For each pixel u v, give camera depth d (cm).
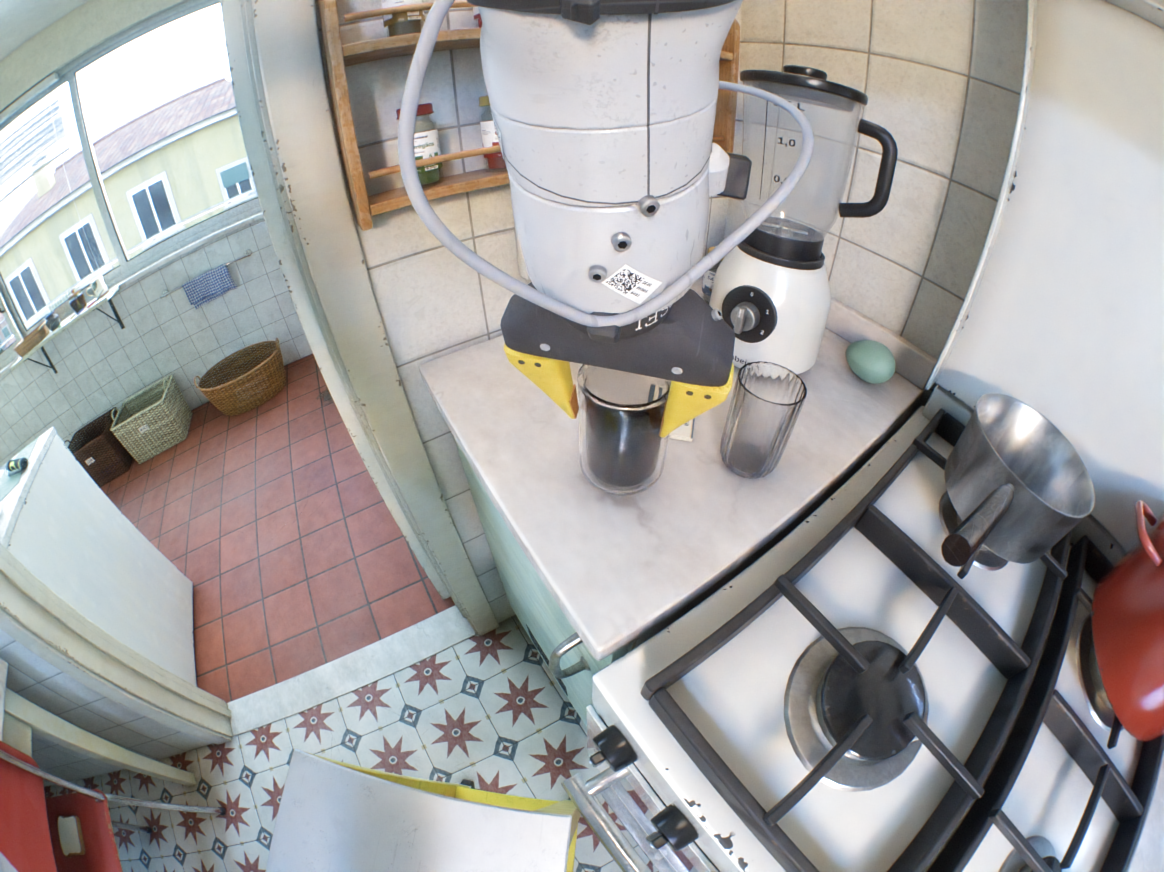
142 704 57.3
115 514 87.4
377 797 30.2
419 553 105.8
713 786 22.0
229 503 153.0
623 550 35.7
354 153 32.2
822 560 34.7
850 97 28.0
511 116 9.4
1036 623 23.5
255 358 213.0
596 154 9.7
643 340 20.3
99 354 148.3
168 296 163.7
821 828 18.5
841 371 53.8
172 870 44.9
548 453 44.3
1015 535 25.0
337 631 115.7
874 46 32.8
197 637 107.2
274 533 142.4
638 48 6.8
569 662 60.7
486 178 41.2
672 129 9.1
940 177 36.2
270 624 115.1
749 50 49.0
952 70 26.1
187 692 75.6
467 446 45.5
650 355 21.3
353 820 28.0
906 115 35.5
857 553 34.7
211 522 145.1
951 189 35.7
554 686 105.7
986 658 24.3
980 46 20.7
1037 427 29.9
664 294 14.6
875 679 23.9
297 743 88.0
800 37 40.7
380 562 134.9
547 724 97.9
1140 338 16.6
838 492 40.2
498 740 94.5
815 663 27.6
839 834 17.8
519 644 114.9
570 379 30.2
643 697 27.3
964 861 11.0
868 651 25.7
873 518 34.2
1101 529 25.1
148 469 169.1
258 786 75.7
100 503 80.9
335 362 57.7
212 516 147.4
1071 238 21.0
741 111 57.6
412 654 111.5
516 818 29.8
